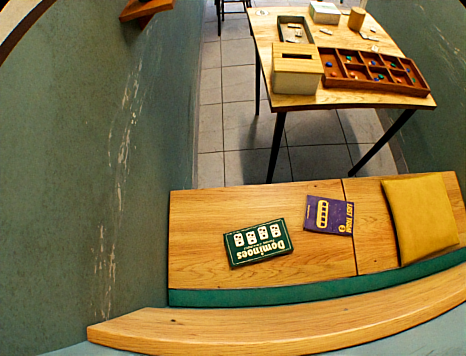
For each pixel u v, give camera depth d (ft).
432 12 1.839
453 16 1.408
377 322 0.835
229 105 4.816
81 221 1.099
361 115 4.481
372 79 1.757
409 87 1.715
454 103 2.153
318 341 0.835
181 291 2.198
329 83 1.828
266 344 0.855
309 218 2.308
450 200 2.227
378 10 3.274
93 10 1.057
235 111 4.742
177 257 2.326
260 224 2.290
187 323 1.203
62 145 0.971
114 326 1.012
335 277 2.112
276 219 2.295
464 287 0.794
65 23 0.832
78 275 1.002
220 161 4.340
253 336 0.939
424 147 3.067
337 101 1.821
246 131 4.535
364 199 2.370
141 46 1.906
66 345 0.753
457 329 0.523
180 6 3.321
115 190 1.494
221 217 2.444
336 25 2.273
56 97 0.896
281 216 2.392
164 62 2.613
